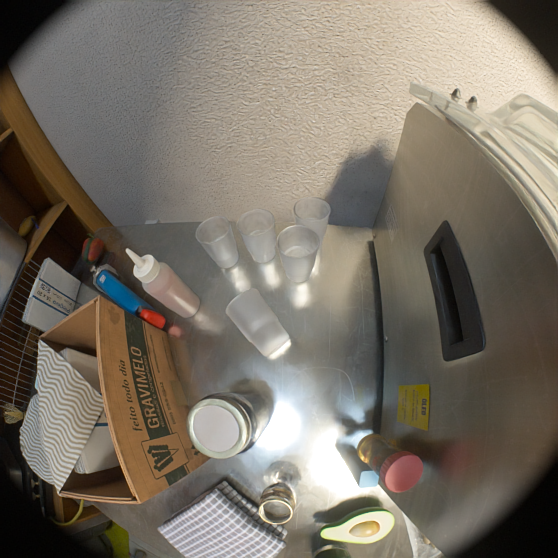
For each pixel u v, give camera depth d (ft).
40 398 0.403
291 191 1.731
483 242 0.335
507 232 0.252
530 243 0.188
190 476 0.696
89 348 0.883
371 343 1.042
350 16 0.493
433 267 0.571
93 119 1.055
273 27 0.621
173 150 1.440
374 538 0.330
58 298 1.194
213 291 1.331
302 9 0.504
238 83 0.958
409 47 0.549
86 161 1.461
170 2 0.402
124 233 1.820
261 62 0.827
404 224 0.834
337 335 1.095
